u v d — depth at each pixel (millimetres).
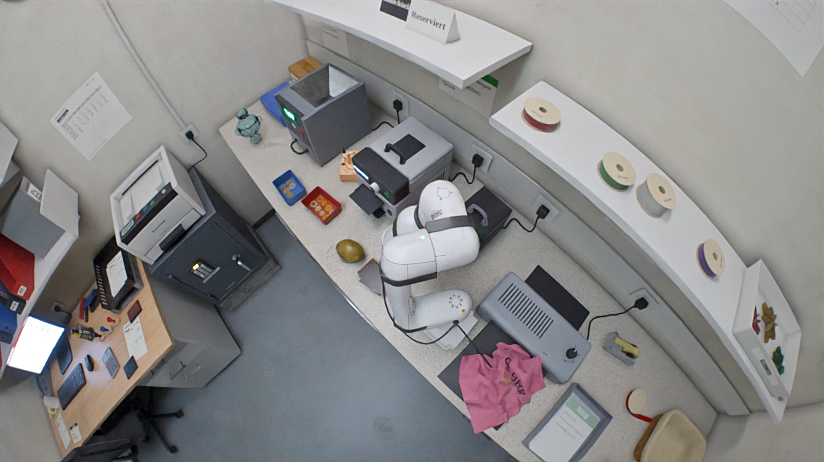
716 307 357
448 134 1043
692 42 277
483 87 774
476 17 609
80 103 613
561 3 431
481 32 567
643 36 351
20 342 531
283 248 1973
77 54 483
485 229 863
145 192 989
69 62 471
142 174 1020
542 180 849
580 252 909
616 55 424
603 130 539
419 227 614
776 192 260
